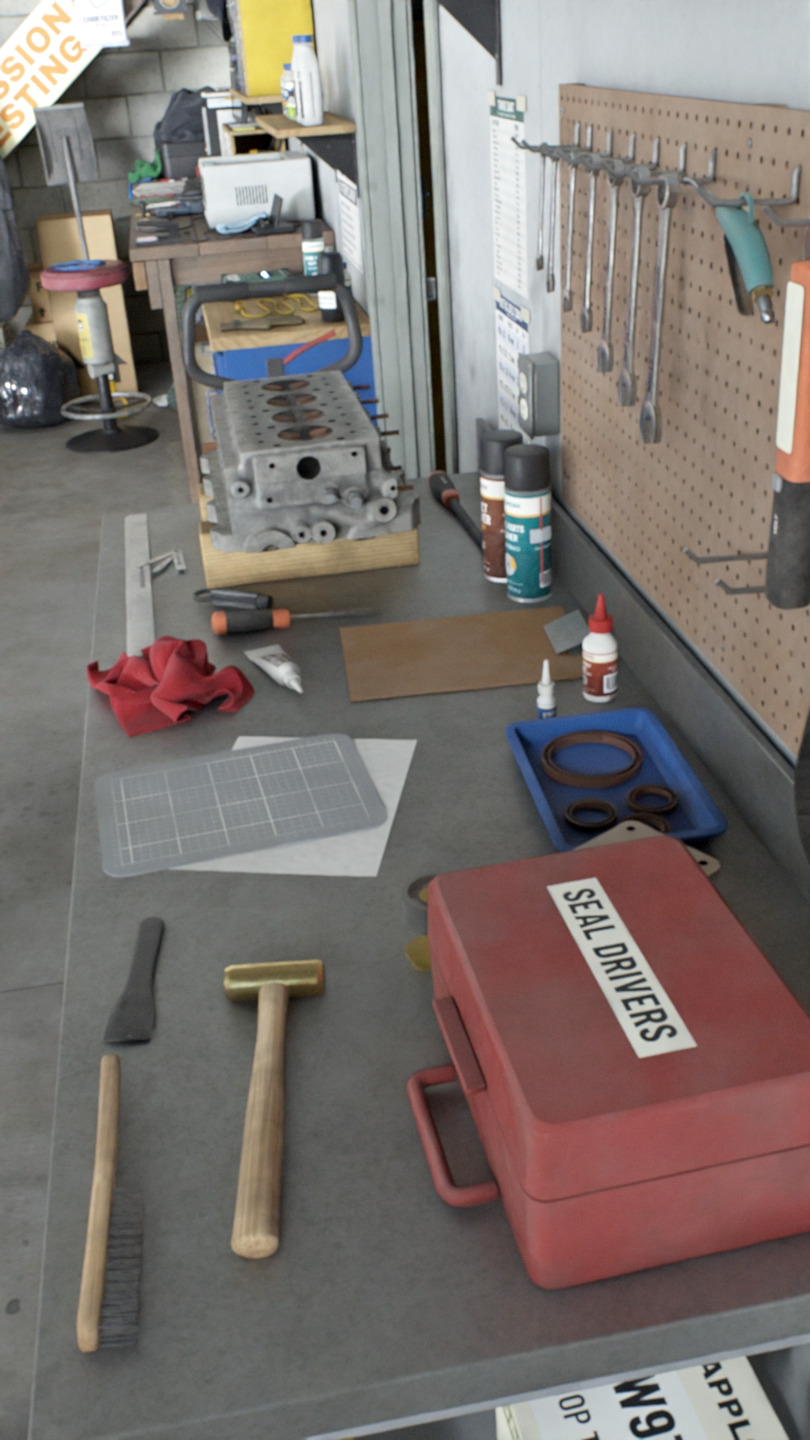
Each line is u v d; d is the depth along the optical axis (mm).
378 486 1892
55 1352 859
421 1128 992
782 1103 838
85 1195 975
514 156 1987
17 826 3169
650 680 1613
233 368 3650
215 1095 1059
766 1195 874
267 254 4297
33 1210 2121
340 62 3645
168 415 6500
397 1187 964
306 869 1334
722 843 1331
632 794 1402
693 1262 891
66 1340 866
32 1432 810
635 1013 898
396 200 3444
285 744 1564
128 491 5452
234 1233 913
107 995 1178
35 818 3197
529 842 1354
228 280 4050
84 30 5860
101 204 7139
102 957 1228
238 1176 983
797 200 1069
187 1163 997
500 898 1025
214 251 4238
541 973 942
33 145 6955
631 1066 854
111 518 2348
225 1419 815
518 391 2161
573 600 1898
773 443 1176
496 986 932
